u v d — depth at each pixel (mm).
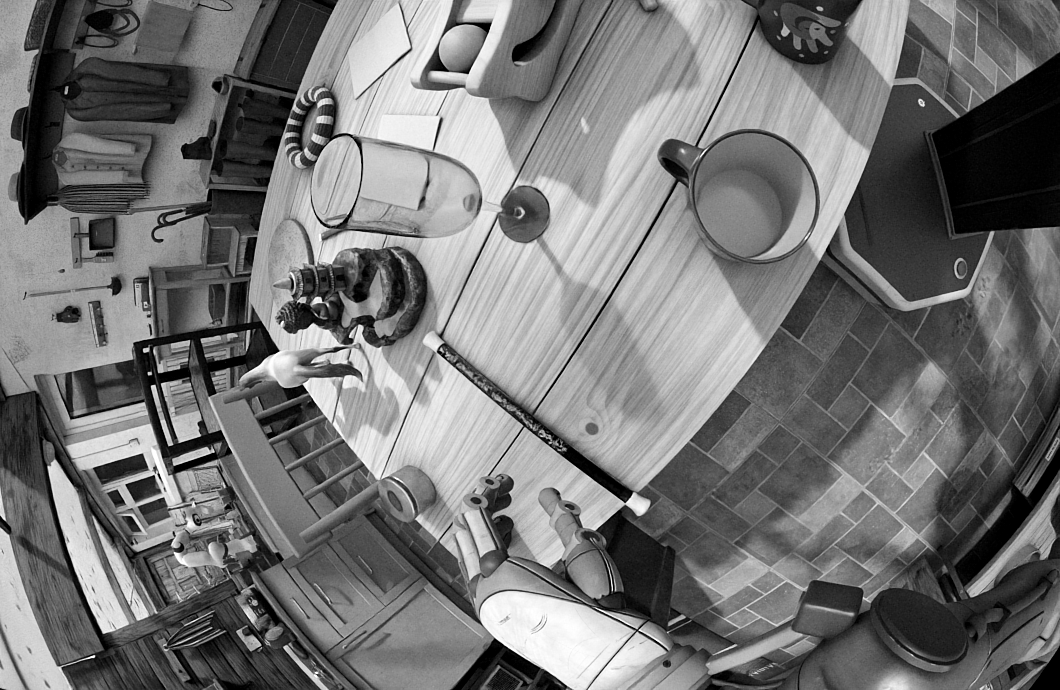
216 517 3298
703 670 86
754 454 889
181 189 1708
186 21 1041
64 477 1159
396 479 445
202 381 1548
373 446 530
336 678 892
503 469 404
